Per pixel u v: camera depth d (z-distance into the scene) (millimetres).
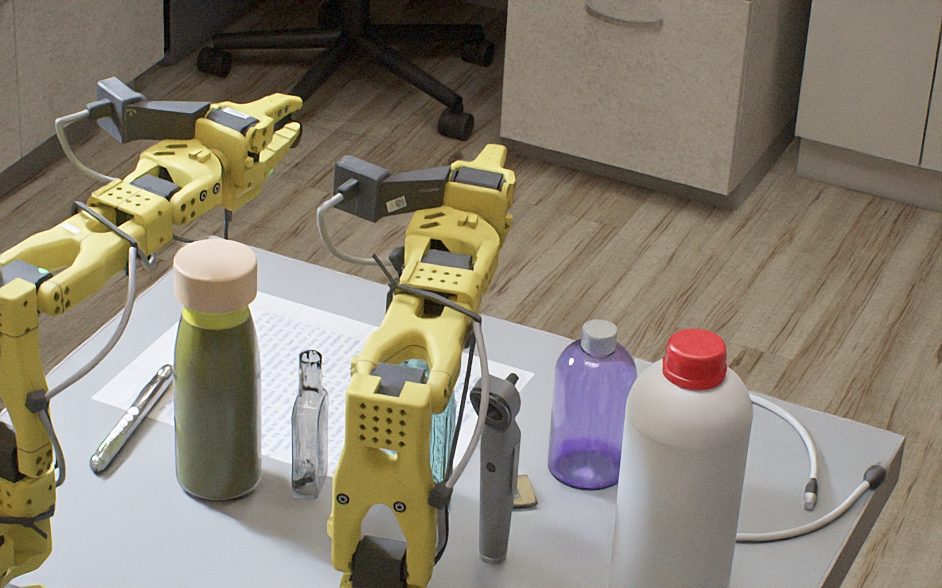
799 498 1788
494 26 4519
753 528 1752
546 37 3855
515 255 3767
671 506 1553
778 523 1759
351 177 1561
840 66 3859
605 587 1683
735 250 3817
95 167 3953
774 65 3900
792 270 3770
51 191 3874
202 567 1679
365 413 1392
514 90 3931
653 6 3740
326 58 4116
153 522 1722
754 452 1838
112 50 3928
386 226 3828
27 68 3700
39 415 1498
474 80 4310
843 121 3905
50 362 3433
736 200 3919
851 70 3854
